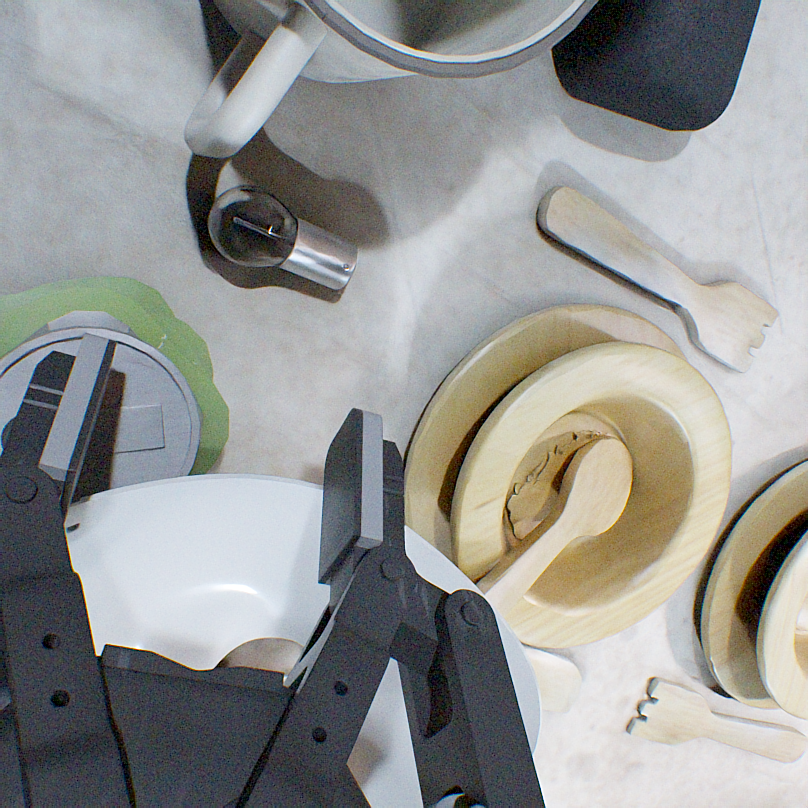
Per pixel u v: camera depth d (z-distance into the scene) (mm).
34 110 213
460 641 159
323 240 235
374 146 249
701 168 297
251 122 167
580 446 296
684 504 298
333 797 124
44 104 213
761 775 420
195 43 223
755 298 317
